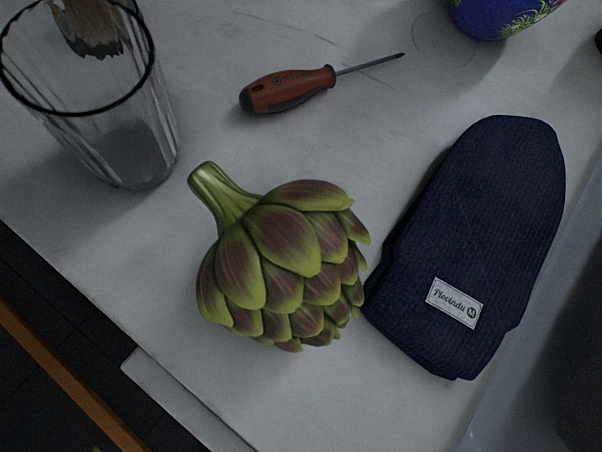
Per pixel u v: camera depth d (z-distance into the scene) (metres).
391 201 0.271
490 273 0.240
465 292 0.235
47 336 0.865
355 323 0.242
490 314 0.233
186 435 0.849
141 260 0.234
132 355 0.239
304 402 0.224
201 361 0.222
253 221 0.162
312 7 0.313
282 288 0.154
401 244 0.242
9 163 0.239
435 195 0.252
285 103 0.262
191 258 0.239
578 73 0.336
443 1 0.337
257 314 0.162
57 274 0.907
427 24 0.326
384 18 0.321
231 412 0.217
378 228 0.263
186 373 0.219
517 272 0.245
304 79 0.262
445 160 0.262
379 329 0.234
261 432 0.216
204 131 0.265
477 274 0.238
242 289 0.151
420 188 0.278
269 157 0.267
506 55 0.329
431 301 0.229
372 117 0.290
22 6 0.273
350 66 0.301
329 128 0.281
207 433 0.233
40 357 0.675
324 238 0.161
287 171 0.266
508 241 0.249
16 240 0.915
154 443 0.836
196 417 0.234
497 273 0.241
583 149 0.312
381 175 0.276
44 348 0.680
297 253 0.150
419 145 0.289
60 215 0.234
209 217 0.248
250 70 0.286
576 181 0.301
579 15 0.359
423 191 0.269
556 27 0.349
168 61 0.277
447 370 0.226
